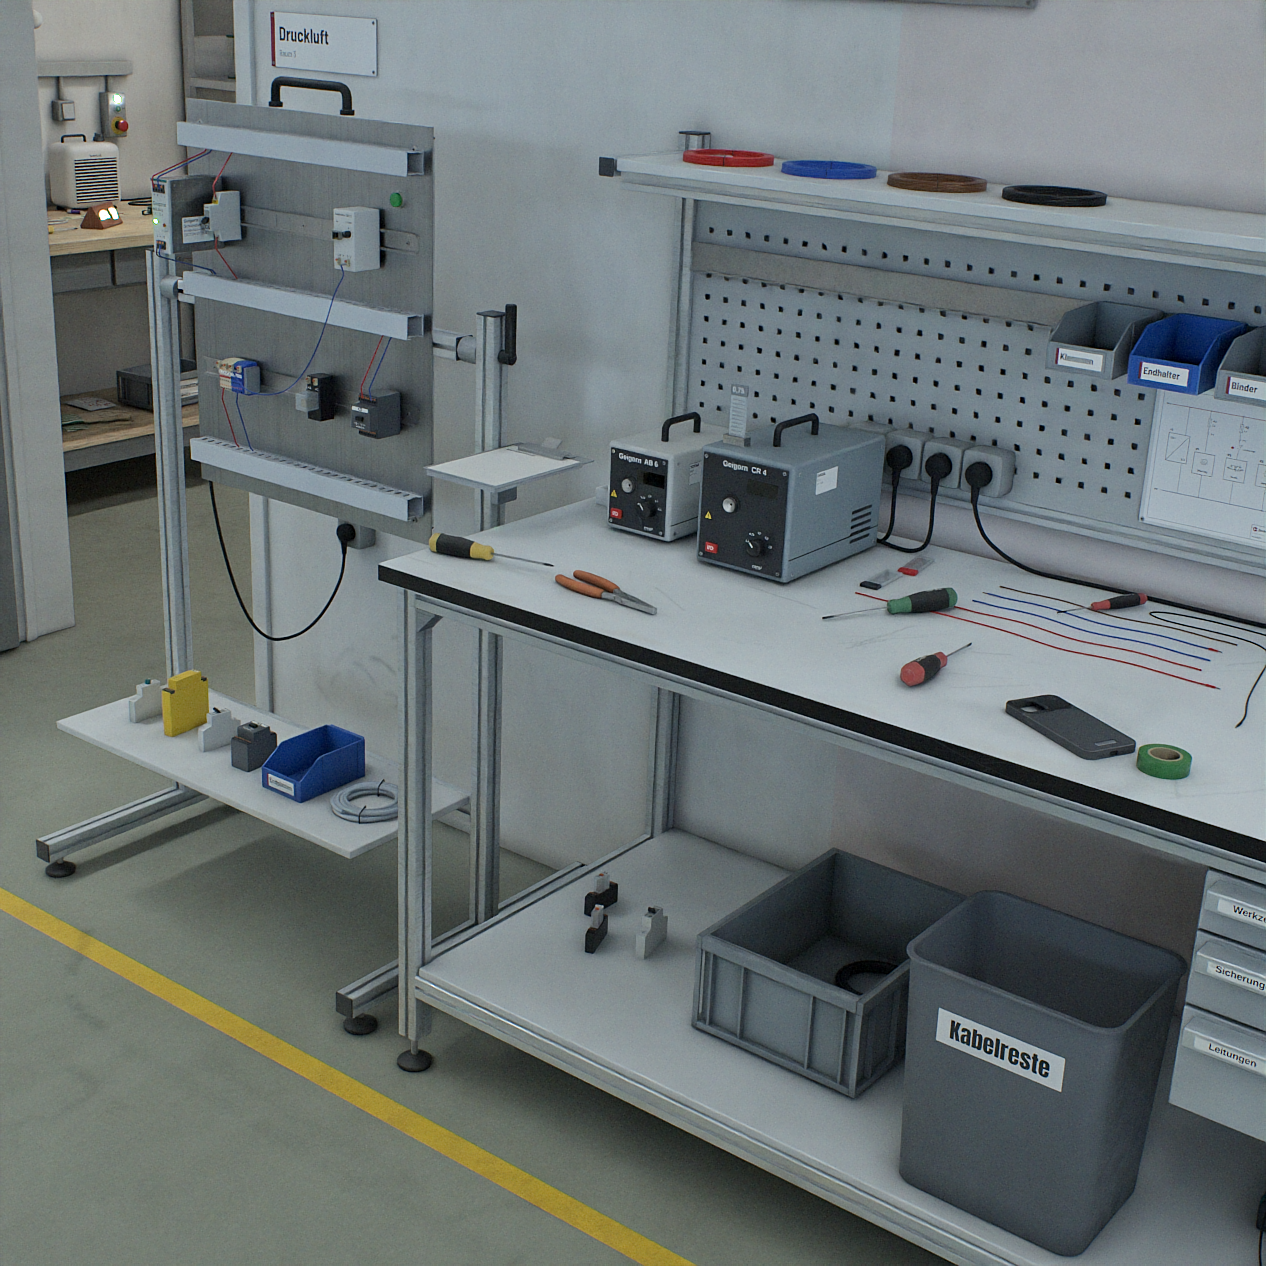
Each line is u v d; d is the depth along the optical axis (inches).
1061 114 106.49
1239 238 91.70
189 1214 106.22
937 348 113.86
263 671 164.68
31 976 129.81
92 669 184.87
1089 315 105.36
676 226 123.28
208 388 137.05
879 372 116.85
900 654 97.97
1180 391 97.98
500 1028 114.85
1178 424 105.29
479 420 120.69
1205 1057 84.45
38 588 191.42
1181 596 109.33
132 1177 109.18
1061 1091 90.90
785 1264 104.31
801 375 120.55
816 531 108.94
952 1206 97.49
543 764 146.33
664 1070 108.34
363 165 119.24
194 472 255.38
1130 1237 95.69
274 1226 105.54
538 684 144.44
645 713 138.20
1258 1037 82.53
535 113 130.40
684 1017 113.89
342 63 140.58
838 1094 106.78
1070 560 113.25
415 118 137.57
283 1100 117.12
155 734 138.10
